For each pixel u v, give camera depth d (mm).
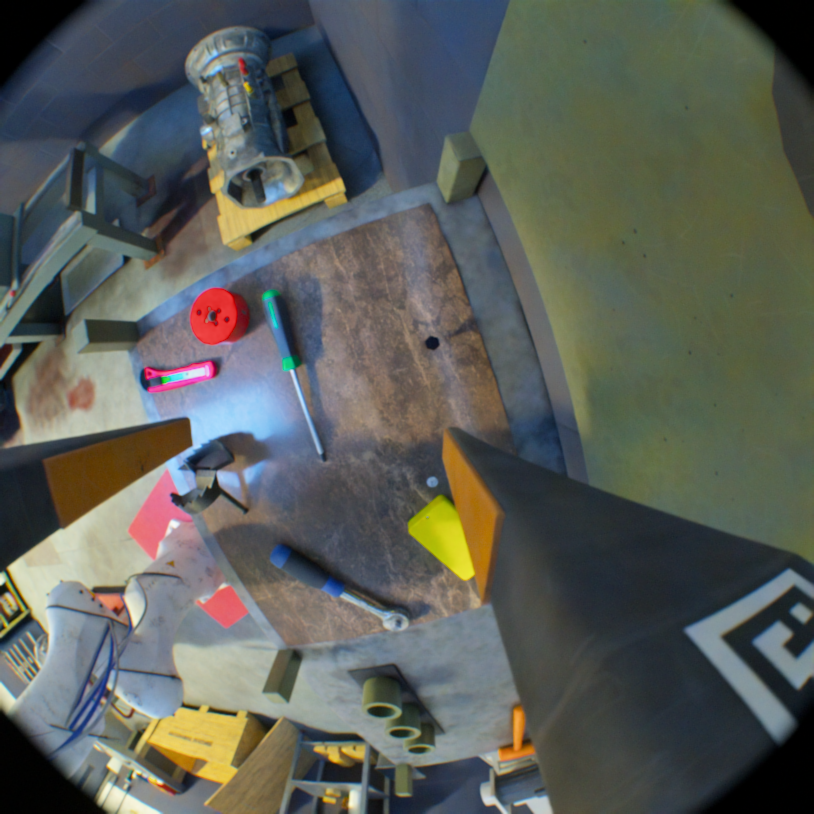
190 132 1167
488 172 358
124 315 1305
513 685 559
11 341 917
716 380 130
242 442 470
